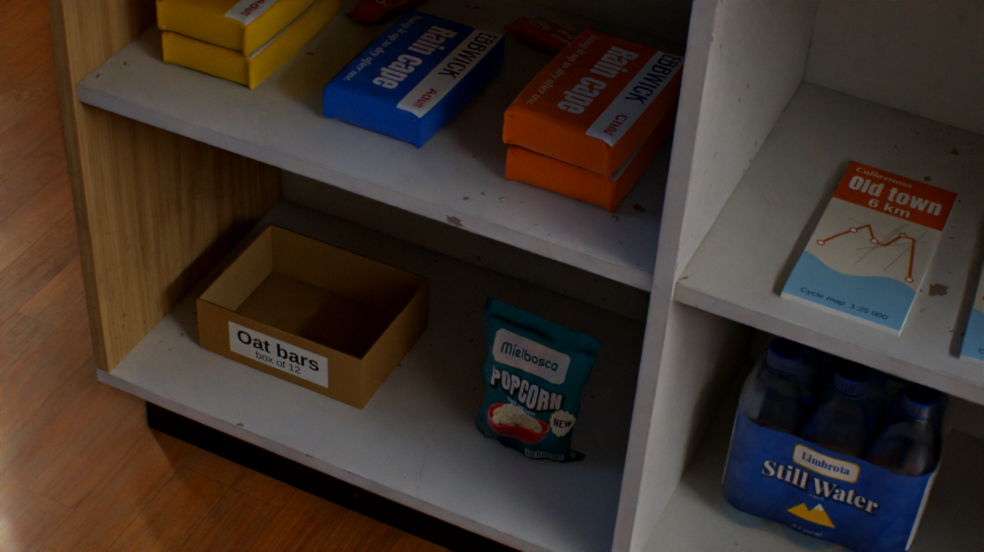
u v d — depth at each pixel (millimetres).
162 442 1796
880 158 1464
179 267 1789
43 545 1670
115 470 1759
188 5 1465
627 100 1375
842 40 1515
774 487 1546
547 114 1352
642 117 1364
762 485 1549
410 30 1517
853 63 1524
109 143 1578
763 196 1409
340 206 1934
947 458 1685
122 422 1816
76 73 1487
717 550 1574
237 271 1777
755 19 1278
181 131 1463
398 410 1701
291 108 1476
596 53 1430
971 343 1264
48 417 1815
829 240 1356
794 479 1529
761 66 1358
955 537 1599
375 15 1584
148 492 1737
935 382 1252
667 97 1400
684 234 1285
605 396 1733
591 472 1646
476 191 1392
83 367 1881
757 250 1350
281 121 1459
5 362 1880
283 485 1757
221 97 1484
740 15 1224
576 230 1358
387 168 1412
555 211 1376
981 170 1459
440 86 1446
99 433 1801
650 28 1603
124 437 1798
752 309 1292
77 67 1485
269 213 1947
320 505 1737
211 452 1787
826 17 1509
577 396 1585
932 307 1305
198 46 1490
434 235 1893
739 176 1419
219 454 1782
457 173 1411
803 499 1536
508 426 1639
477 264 1889
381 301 1809
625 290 1813
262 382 1722
